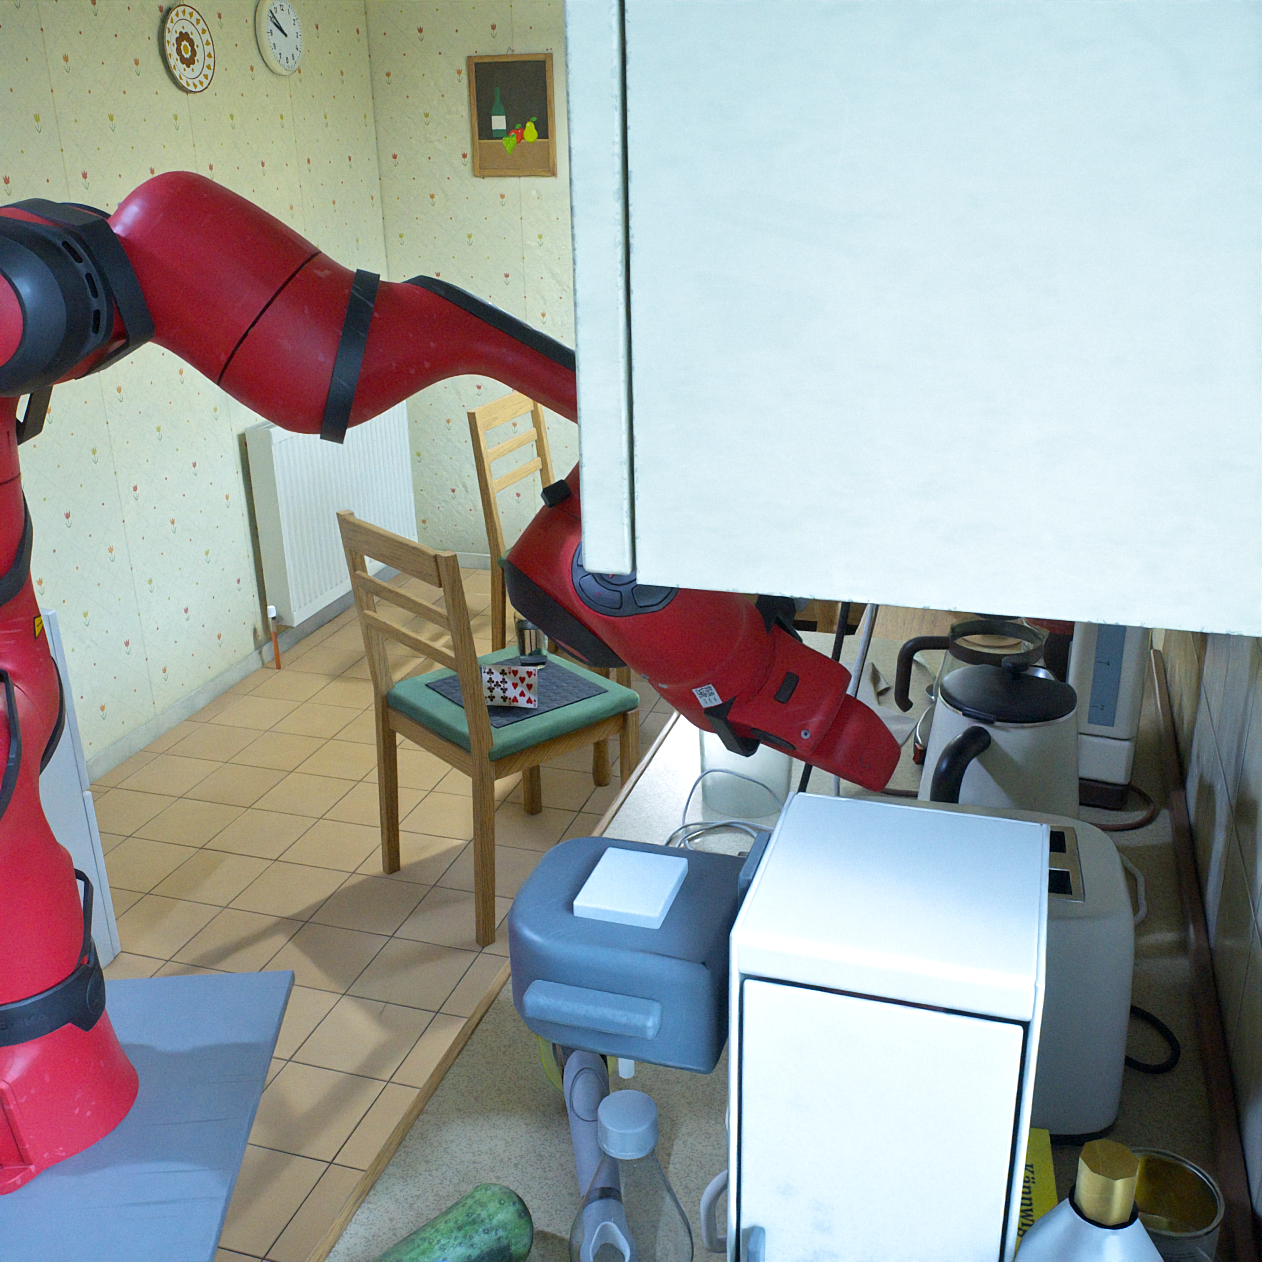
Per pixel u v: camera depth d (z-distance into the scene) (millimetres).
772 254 386
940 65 355
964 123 359
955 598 406
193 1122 1041
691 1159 936
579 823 3184
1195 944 1129
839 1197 545
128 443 3461
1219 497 373
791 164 376
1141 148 348
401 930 2775
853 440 398
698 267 394
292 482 4022
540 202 4456
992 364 378
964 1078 506
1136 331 364
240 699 3915
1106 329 366
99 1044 1030
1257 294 352
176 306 790
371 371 814
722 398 406
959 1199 527
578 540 813
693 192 387
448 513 4985
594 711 2736
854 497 405
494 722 2669
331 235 4329
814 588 419
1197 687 1369
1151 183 350
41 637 960
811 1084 529
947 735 1149
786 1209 556
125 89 3329
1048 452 382
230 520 3931
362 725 3729
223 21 3683
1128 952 891
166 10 3450
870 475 401
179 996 1193
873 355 388
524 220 4494
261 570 4114
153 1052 1121
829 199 376
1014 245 366
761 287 391
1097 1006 893
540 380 859
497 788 3361
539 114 4343
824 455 403
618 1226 851
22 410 3092
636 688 3936
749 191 382
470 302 844
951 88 356
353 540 2644
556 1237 872
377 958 2683
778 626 886
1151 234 354
